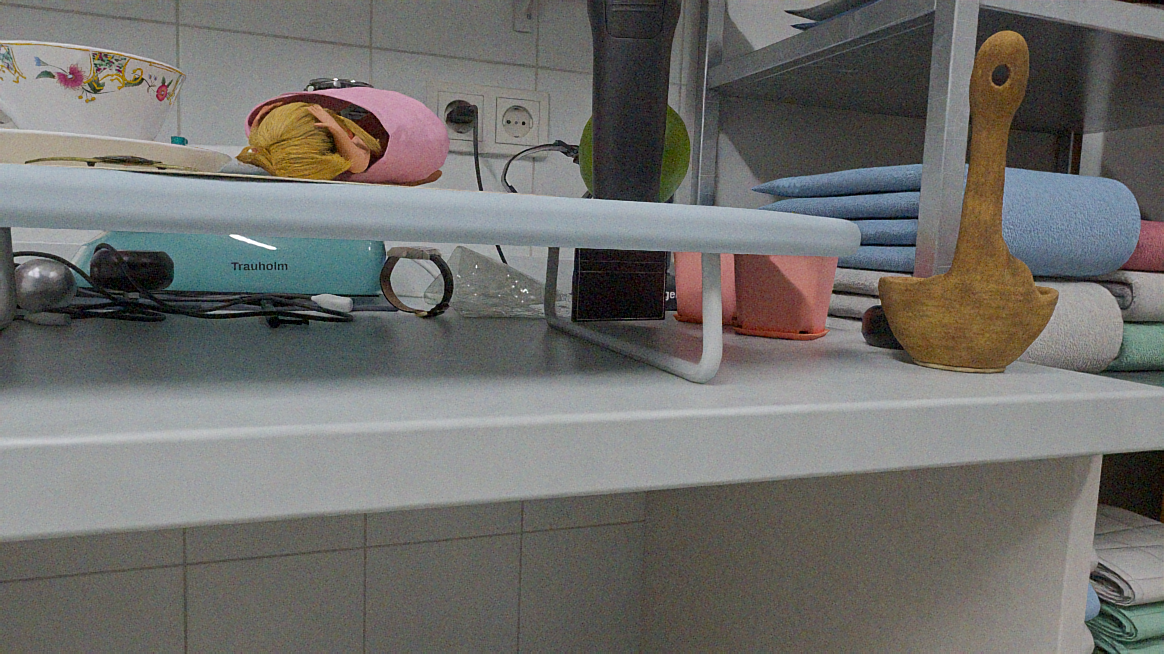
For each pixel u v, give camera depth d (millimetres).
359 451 291
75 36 799
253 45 856
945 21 642
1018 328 456
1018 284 447
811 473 364
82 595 857
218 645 912
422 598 991
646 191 404
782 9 1083
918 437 383
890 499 635
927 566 597
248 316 566
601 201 346
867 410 371
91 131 416
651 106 398
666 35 397
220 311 660
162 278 603
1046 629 502
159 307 616
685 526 972
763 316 628
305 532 932
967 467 562
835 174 865
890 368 484
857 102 1068
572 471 322
